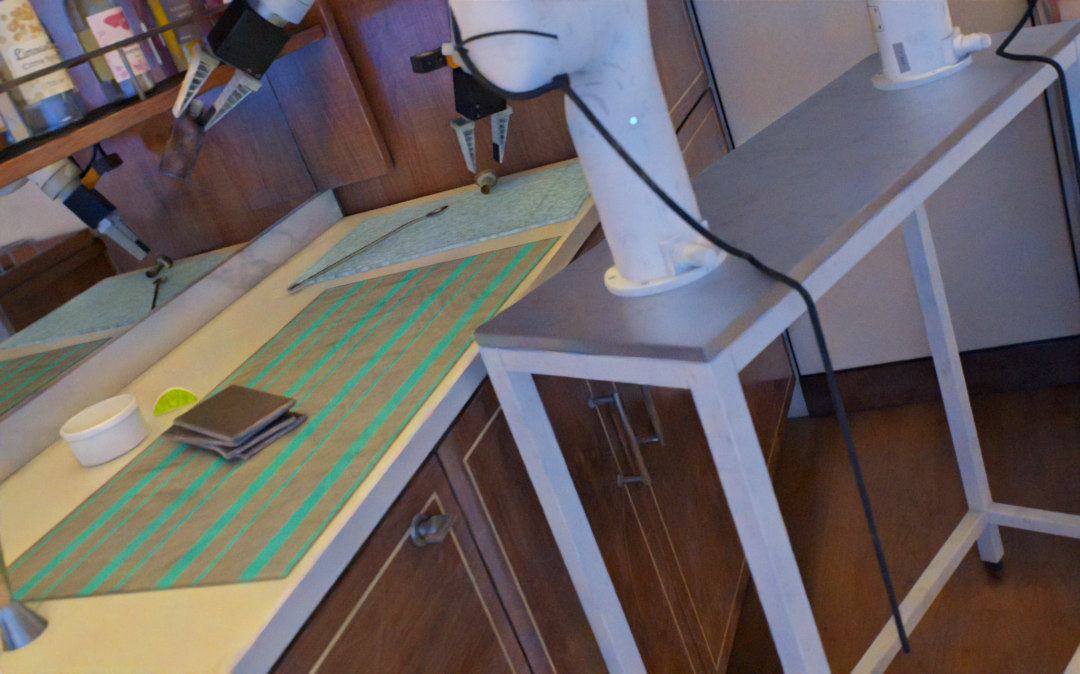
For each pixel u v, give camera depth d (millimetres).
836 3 2172
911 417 2466
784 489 2378
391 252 1638
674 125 2021
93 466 1232
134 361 1504
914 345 2448
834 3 2173
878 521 2165
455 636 1059
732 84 2311
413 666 988
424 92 1870
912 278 2379
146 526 1025
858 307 2450
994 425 2328
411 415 1051
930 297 1733
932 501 2164
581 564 1193
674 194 1023
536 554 1239
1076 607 1784
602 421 1476
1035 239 2258
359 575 940
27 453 1327
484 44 931
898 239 2350
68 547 1043
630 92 982
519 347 1068
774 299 958
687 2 2276
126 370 1488
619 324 997
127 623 866
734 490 955
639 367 962
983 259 2311
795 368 2582
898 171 1116
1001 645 1765
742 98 2318
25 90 1331
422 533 1025
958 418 1813
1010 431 2289
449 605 1059
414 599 1007
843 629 1922
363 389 1159
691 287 1020
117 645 839
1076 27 1397
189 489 1072
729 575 1859
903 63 1391
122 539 1017
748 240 1082
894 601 1057
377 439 1026
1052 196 2209
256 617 806
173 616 851
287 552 881
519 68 923
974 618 1839
